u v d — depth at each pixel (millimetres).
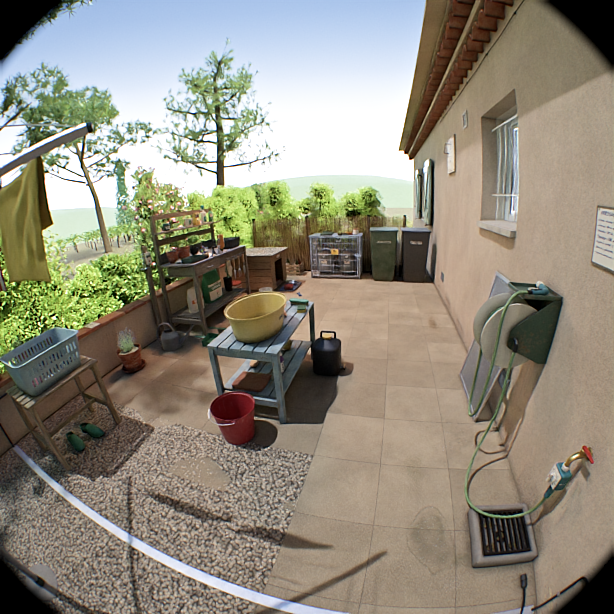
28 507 997
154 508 1225
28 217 581
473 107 2035
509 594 647
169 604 747
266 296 2178
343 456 1587
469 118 2210
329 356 2318
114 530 1047
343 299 4167
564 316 1004
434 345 2747
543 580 599
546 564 645
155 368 2591
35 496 1092
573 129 760
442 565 890
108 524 1072
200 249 3630
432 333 2994
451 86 2363
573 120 738
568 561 520
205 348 2955
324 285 4872
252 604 802
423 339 2883
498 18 970
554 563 597
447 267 3664
